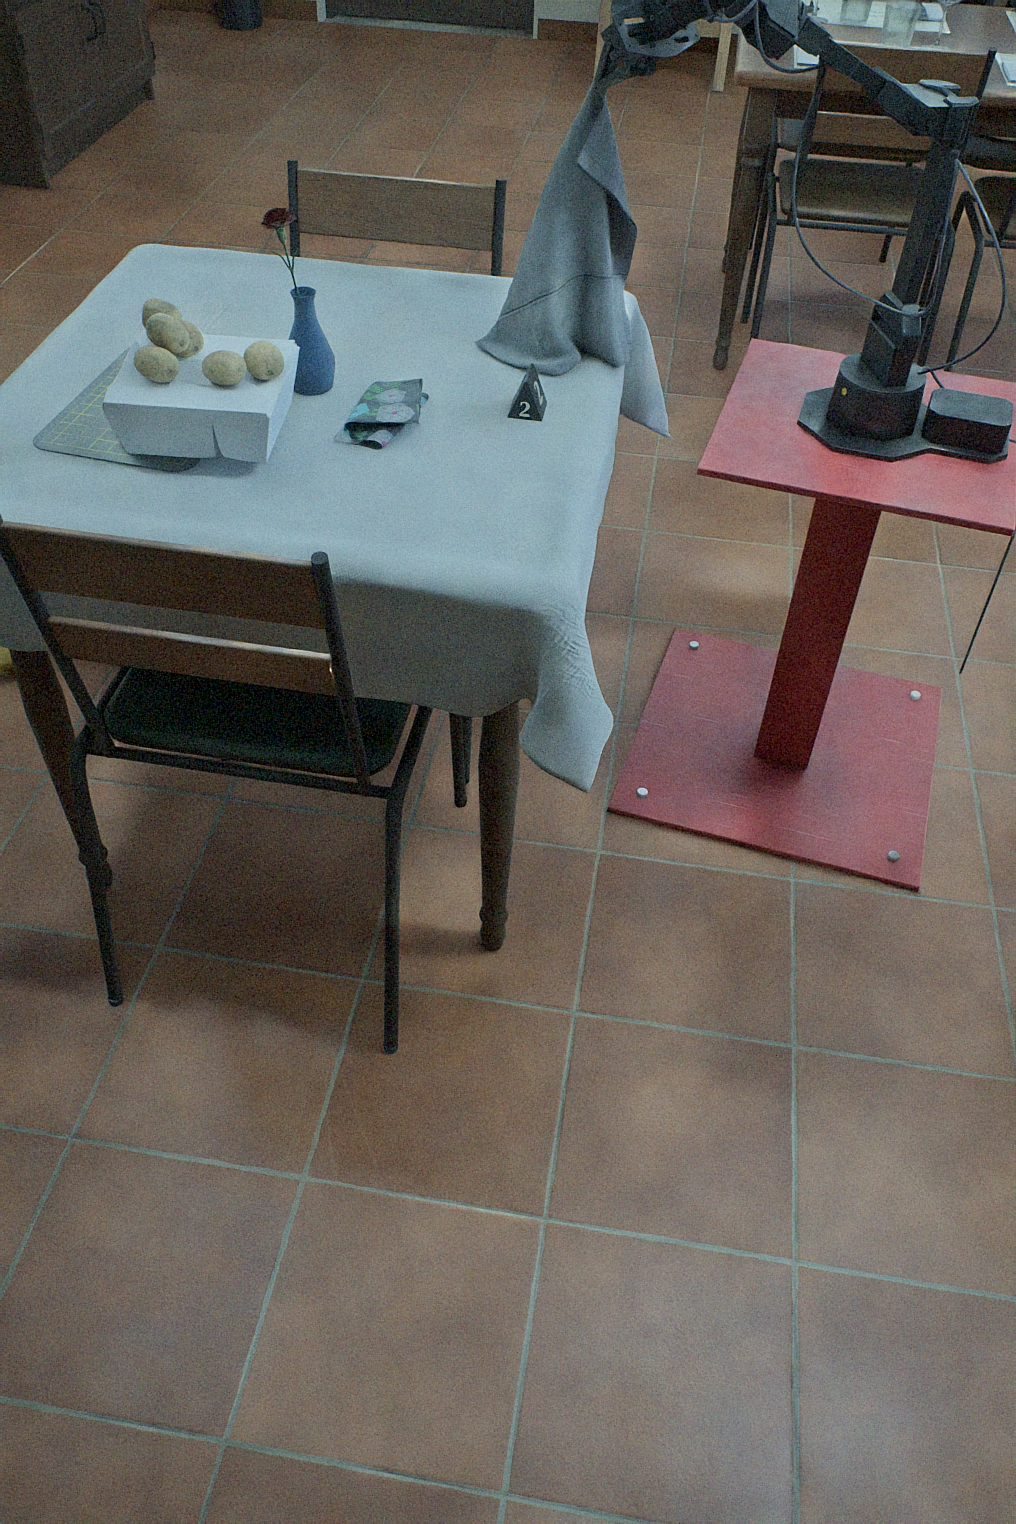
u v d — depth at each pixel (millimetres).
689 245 3946
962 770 2246
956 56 2583
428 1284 1548
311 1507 1367
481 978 1884
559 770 1439
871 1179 1668
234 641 1342
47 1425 1419
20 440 1538
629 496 2872
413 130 4655
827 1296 1552
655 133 4716
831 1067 1791
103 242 3821
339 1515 1363
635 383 1996
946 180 1540
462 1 5616
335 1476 1390
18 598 1465
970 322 3602
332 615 1255
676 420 3134
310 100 4872
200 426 1444
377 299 1861
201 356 1514
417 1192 1634
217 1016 1821
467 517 1445
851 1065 1794
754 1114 1732
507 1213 1617
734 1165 1676
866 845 2089
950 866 2077
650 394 2014
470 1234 1596
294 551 1372
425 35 5583
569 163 1565
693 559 2697
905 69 2619
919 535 2792
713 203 4214
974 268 2910
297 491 1474
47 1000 1831
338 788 1554
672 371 3325
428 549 1395
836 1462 1416
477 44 5505
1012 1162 1692
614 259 1686
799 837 2098
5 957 1885
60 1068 1751
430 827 2105
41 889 1982
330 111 4783
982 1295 1559
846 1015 1856
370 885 2009
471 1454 1411
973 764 2258
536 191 4243
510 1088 1750
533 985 1878
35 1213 1598
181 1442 1410
